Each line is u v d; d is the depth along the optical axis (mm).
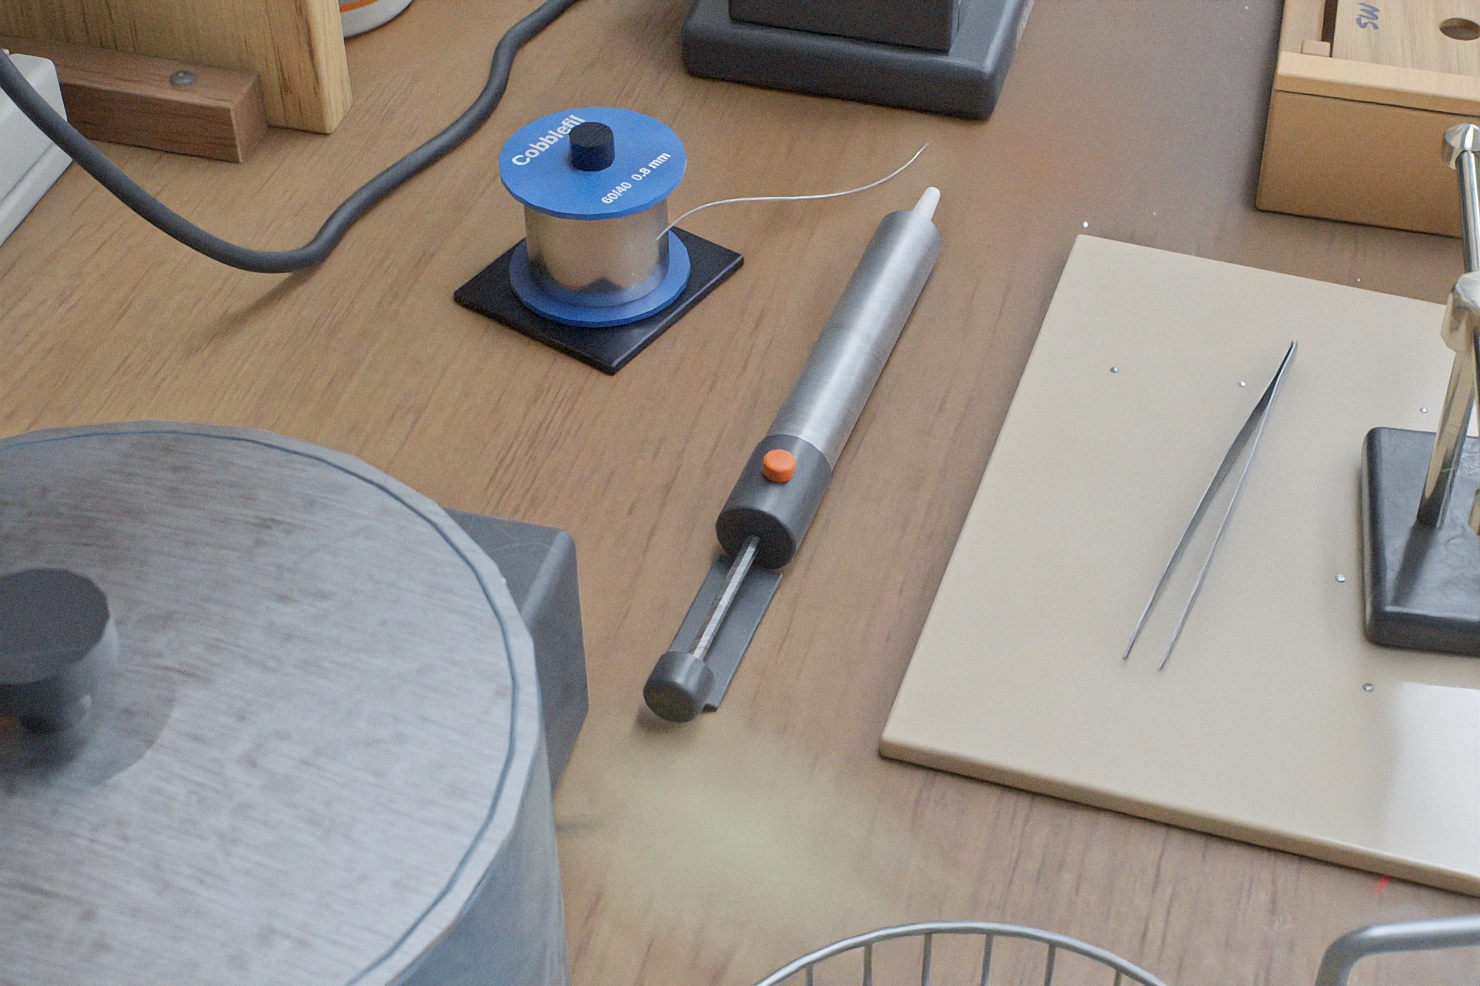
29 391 626
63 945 364
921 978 497
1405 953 505
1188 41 767
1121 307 653
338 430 618
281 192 694
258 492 441
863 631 570
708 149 715
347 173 701
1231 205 702
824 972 498
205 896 371
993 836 525
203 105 692
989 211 696
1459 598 557
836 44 724
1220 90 747
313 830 382
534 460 612
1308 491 601
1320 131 677
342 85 715
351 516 438
